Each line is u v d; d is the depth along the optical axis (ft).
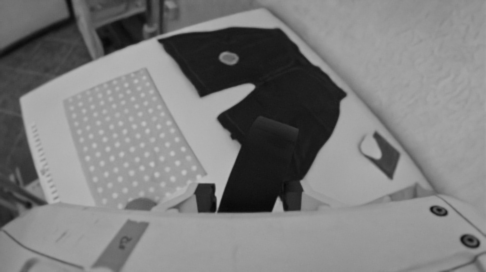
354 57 1.706
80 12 3.178
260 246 0.230
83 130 1.119
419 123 1.507
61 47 4.352
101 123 1.167
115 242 0.226
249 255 0.218
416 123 1.527
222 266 0.203
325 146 1.474
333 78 1.818
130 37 4.387
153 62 1.459
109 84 1.289
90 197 0.988
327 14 1.698
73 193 0.969
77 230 0.239
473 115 1.149
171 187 1.113
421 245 0.199
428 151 1.528
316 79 1.707
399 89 1.530
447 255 0.176
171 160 1.178
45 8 3.821
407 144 1.658
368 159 1.516
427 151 1.535
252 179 0.372
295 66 1.726
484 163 1.175
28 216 0.238
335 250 0.215
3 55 3.820
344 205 0.340
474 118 1.150
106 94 1.254
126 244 0.224
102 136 1.136
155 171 1.130
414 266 0.177
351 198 1.340
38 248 0.194
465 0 0.901
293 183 0.435
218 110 1.404
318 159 1.414
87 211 0.281
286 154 0.391
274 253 0.219
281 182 0.368
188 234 0.250
